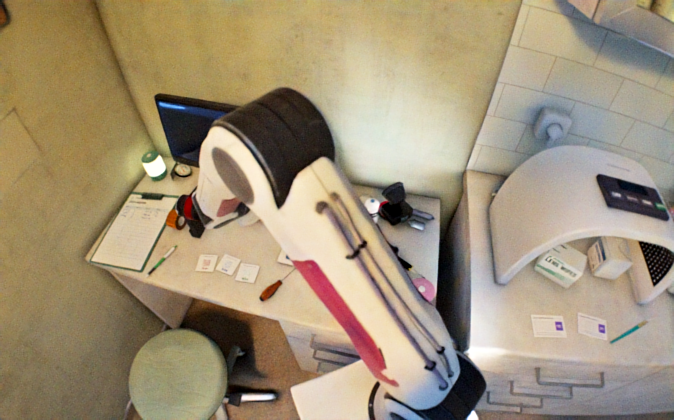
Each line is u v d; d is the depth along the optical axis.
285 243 0.300
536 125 0.773
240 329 1.523
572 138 0.780
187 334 0.981
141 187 1.117
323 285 0.301
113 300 1.079
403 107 0.858
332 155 0.298
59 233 0.808
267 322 1.552
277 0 0.693
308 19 0.720
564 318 0.646
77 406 0.882
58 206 0.793
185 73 0.905
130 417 1.183
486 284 0.708
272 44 0.788
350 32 0.727
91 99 0.839
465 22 0.646
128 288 1.127
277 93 0.278
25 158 0.653
